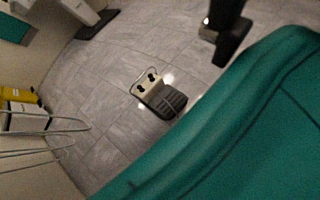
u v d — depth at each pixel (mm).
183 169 95
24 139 900
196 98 439
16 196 489
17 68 802
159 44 491
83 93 784
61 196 707
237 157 79
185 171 94
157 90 466
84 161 797
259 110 65
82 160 807
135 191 113
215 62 123
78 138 817
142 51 548
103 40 686
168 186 97
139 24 528
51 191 692
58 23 645
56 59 1013
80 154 814
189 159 94
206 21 66
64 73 913
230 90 84
